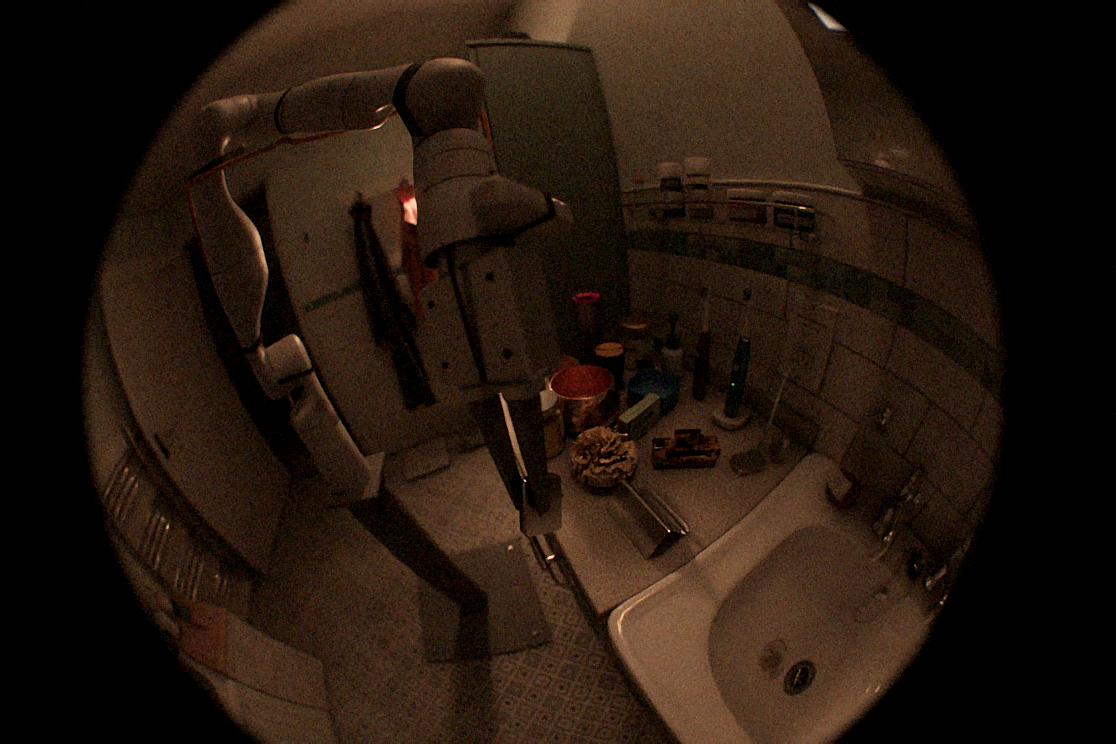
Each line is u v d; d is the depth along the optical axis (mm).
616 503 370
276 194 869
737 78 203
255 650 277
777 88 159
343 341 1414
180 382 667
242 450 1162
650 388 608
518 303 173
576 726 443
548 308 199
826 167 182
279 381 342
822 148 168
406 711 461
